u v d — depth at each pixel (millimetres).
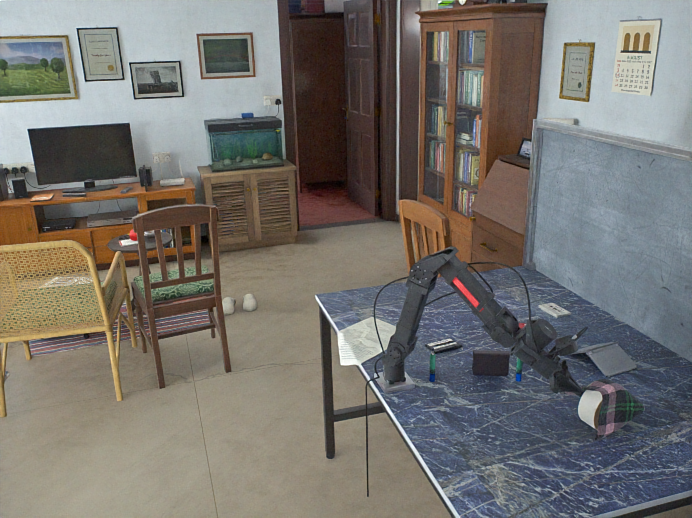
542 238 2584
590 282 2315
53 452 2773
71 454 2756
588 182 2258
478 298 1573
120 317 3355
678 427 1586
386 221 6097
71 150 4786
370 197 6298
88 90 4923
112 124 4819
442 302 2360
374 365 1788
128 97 5030
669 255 1928
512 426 1607
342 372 3374
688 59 2656
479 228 3624
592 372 1851
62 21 4720
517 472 1438
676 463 1455
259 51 5233
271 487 2523
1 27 4610
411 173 5876
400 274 4737
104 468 2660
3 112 4788
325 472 2602
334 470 2613
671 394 1730
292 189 5298
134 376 3386
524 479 1415
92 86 4923
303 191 7369
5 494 2521
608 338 2053
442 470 1451
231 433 2875
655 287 2001
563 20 3394
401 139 5742
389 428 2883
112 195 4754
